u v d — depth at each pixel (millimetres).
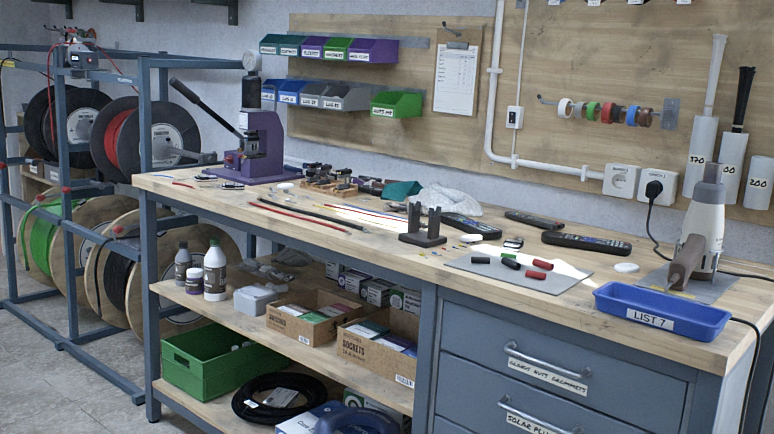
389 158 2345
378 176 2278
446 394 1493
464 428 1479
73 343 2916
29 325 3083
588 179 1867
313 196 2012
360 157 2433
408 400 1601
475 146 2089
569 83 1861
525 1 1907
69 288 2855
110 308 2792
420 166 2262
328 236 1617
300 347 1846
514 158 1980
